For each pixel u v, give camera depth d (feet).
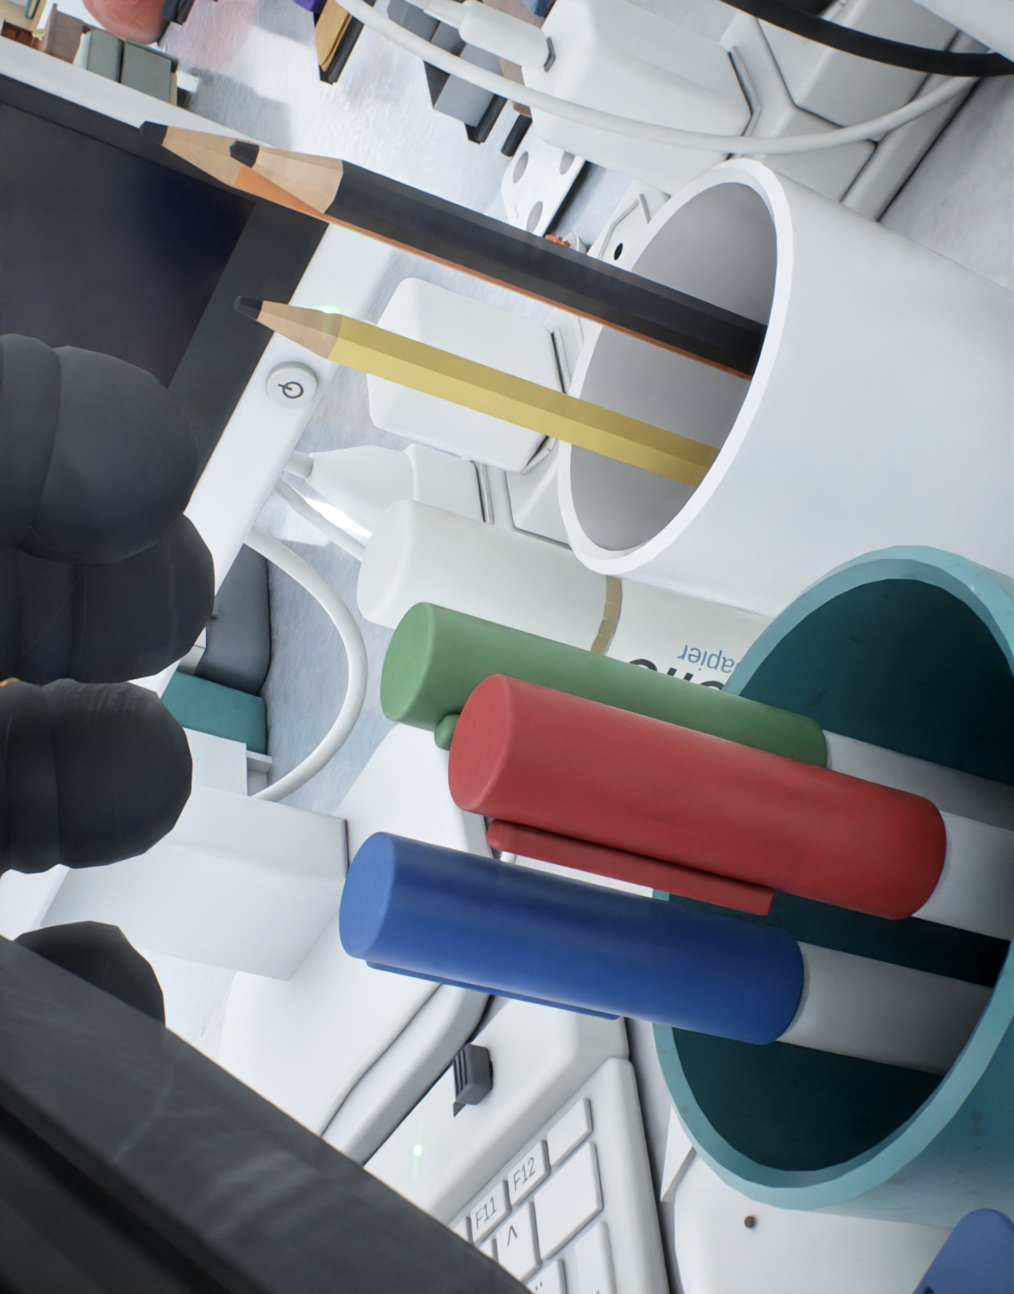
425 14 11.405
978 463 0.959
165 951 1.958
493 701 0.575
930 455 0.947
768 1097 0.747
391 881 0.614
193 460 0.291
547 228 10.103
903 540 0.966
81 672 0.337
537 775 0.564
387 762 1.918
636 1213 1.284
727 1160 0.690
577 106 1.255
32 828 0.361
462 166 11.908
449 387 0.958
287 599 12.790
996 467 0.964
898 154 1.358
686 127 1.359
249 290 1.264
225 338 1.290
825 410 0.917
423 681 0.638
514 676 0.650
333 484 1.609
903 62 1.199
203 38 23.070
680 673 1.266
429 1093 1.553
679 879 0.601
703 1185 1.067
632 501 1.097
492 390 0.964
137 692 0.378
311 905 1.925
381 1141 1.746
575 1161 1.355
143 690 0.386
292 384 1.312
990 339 0.970
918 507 0.956
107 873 1.860
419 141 12.966
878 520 0.954
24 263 1.238
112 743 0.365
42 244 1.229
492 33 1.334
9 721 0.362
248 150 0.869
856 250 0.943
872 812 0.614
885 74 1.311
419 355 0.949
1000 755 0.819
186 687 12.275
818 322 0.912
